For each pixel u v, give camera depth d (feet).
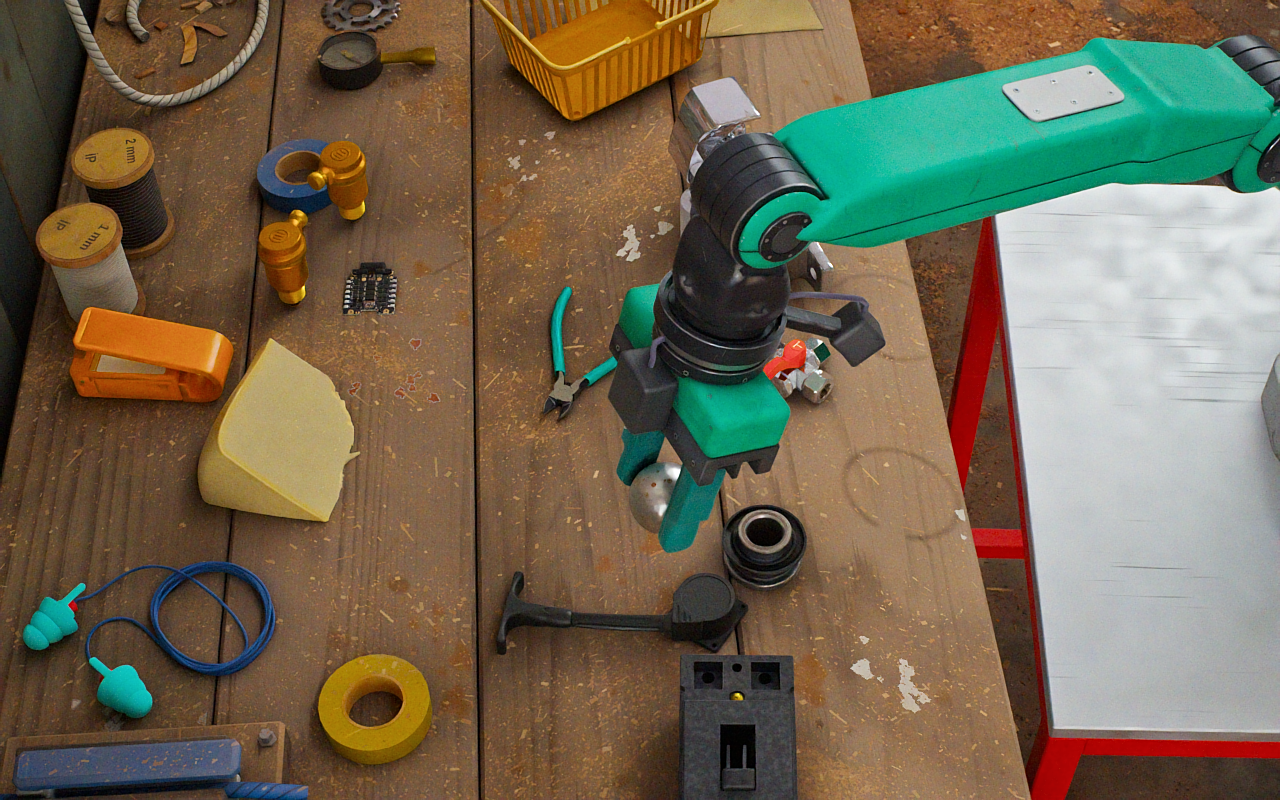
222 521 4.147
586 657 3.904
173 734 3.676
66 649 3.926
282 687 3.860
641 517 3.365
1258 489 4.628
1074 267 5.145
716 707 3.497
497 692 3.850
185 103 5.094
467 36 5.274
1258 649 4.317
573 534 4.115
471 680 3.868
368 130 5.008
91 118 5.059
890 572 4.038
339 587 4.026
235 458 4.025
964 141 2.960
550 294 4.599
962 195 2.971
